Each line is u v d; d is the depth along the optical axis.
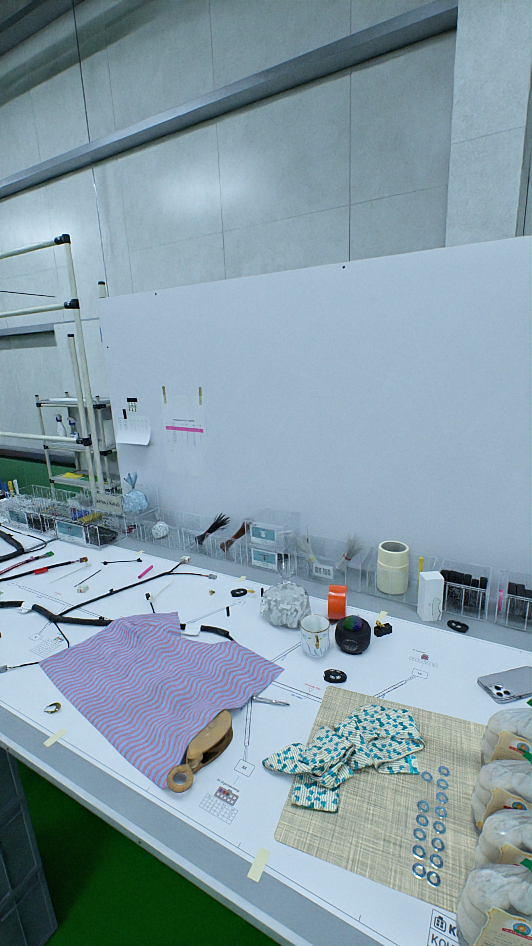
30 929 1.220
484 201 1.948
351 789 0.764
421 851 0.663
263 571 1.561
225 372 1.651
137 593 1.445
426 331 1.270
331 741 0.831
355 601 1.349
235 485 1.760
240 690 1.003
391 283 1.285
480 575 1.364
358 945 0.561
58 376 4.508
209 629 1.218
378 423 1.407
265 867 0.652
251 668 1.071
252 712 0.941
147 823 0.722
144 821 0.726
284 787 0.774
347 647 1.104
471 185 1.958
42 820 1.618
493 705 0.933
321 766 0.766
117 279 3.794
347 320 1.376
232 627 1.243
